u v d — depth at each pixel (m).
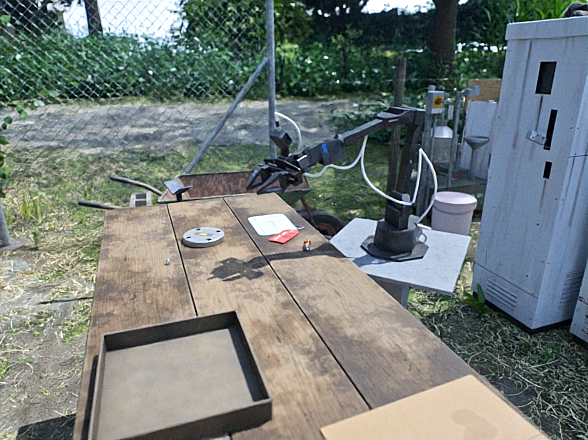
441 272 1.244
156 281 1.096
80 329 2.266
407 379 0.754
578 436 1.604
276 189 1.105
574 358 2.022
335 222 2.920
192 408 0.690
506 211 2.213
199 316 0.872
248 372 0.769
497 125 2.202
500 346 2.110
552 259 2.038
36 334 2.227
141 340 0.845
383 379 0.754
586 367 1.962
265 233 1.390
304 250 1.270
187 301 1.004
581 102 1.777
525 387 1.845
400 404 0.694
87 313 2.410
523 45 1.999
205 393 0.721
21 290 2.659
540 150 1.984
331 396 0.717
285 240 1.328
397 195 1.340
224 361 0.797
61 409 1.744
